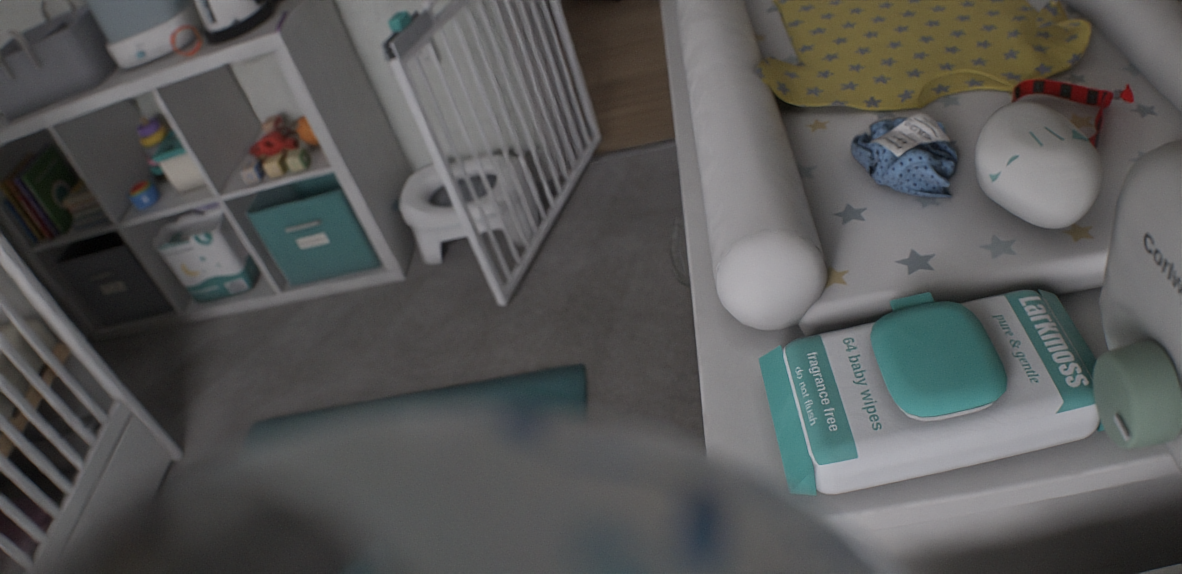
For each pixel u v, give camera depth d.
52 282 2.350
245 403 2.071
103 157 2.172
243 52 1.844
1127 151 0.553
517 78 2.279
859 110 0.682
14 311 1.549
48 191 2.213
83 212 2.226
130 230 2.244
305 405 2.002
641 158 2.433
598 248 2.161
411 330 2.113
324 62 2.020
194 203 2.141
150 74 1.883
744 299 0.525
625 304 1.969
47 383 1.628
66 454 1.621
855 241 0.562
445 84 1.778
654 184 2.313
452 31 2.191
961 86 0.667
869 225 0.571
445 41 1.770
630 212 2.243
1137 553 0.495
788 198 0.556
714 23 0.779
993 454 0.425
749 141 0.609
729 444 0.501
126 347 2.436
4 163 2.203
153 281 2.364
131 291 2.385
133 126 2.318
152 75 1.884
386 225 2.231
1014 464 0.434
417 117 1.700
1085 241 0.501
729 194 0.573
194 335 2.376
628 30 3.156
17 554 1.432
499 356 1.950
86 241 2.476
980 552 0.489
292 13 1.890
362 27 2.187
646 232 2.157
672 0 1.036
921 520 0.444
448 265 2.285
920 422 0.429
